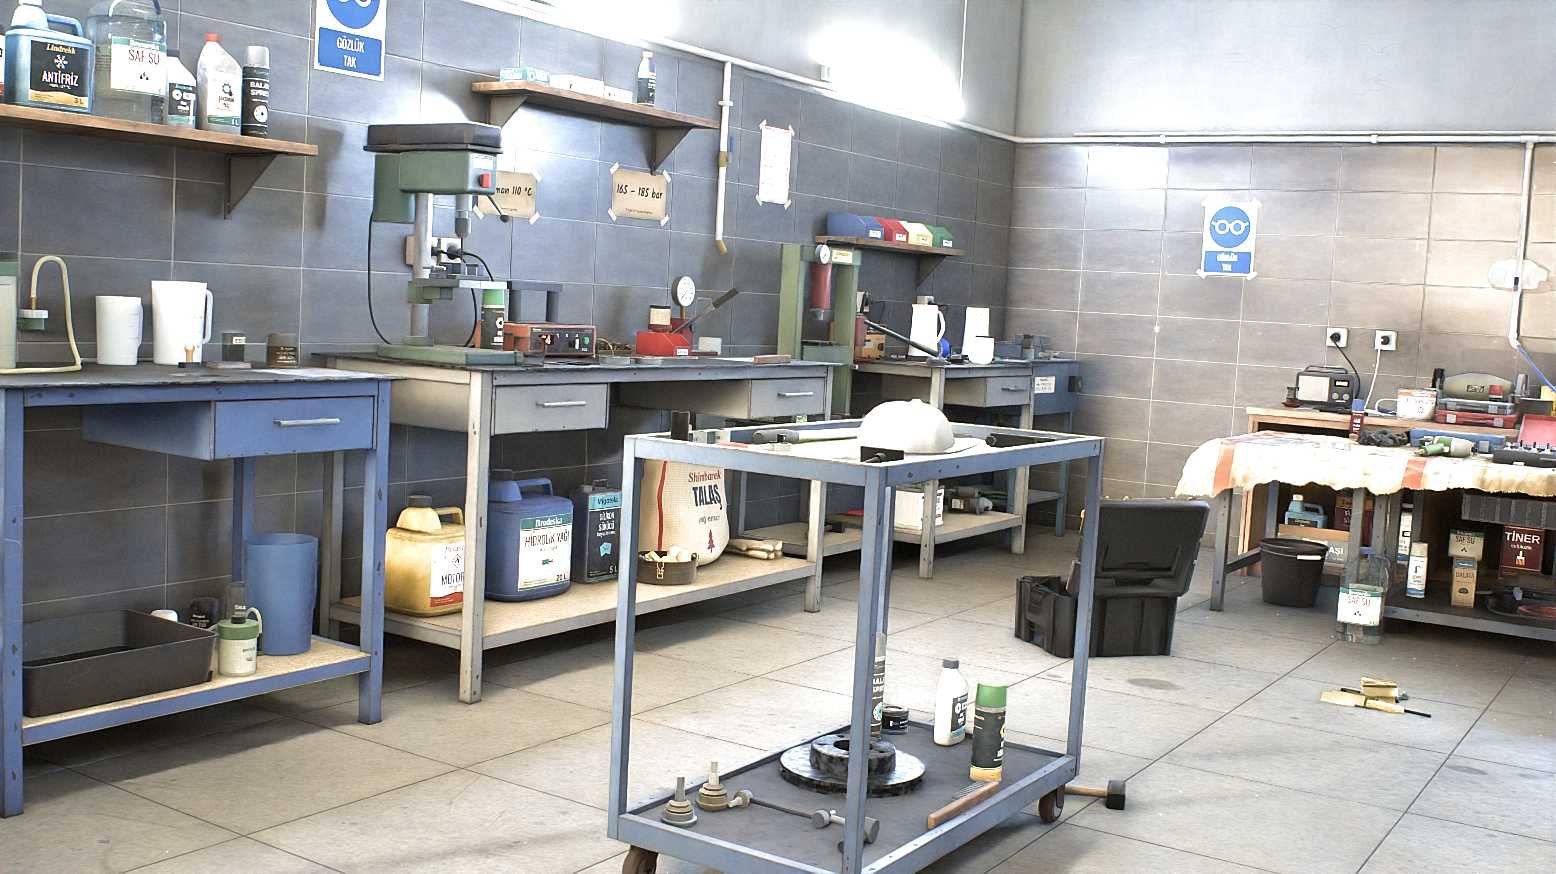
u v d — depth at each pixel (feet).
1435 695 15.309
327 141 13.929
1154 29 24.731
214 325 13.102
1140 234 24.984
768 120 19.834
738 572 16.901
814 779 9.925
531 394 13.450
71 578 12.180
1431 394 20.614
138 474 12.612
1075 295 25.645
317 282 13.992
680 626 16.727
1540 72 21.654
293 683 11.689
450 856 9.644
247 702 12.811
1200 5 24.302
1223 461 18.881
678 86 18.193
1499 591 19.166
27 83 10.802
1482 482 17.161
